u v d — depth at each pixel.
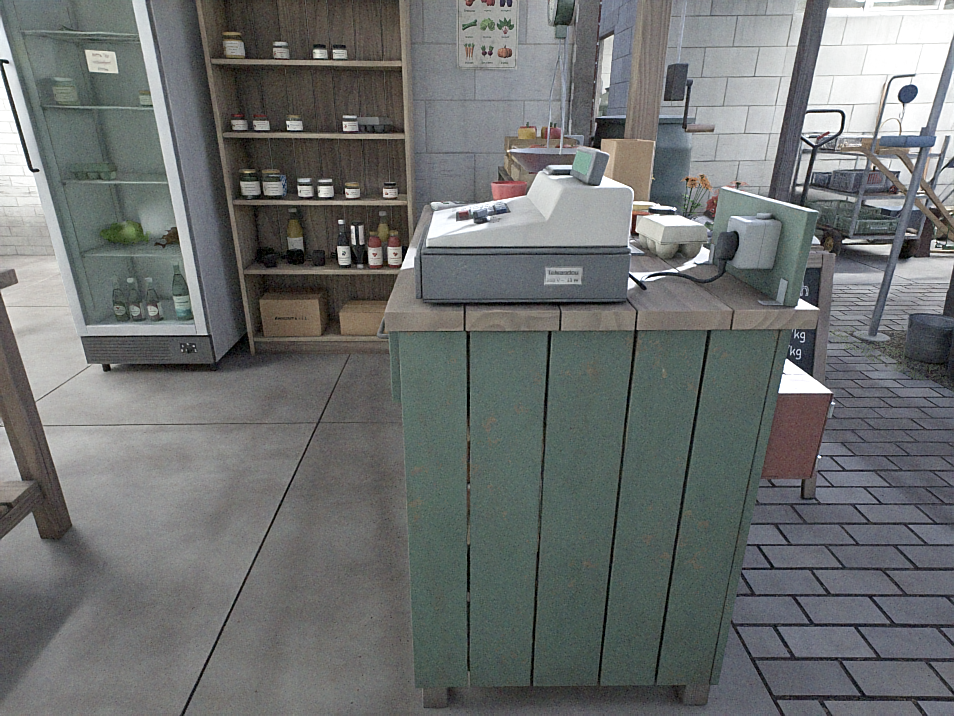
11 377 1.635
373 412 2.595
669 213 1.437
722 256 1.022
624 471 1.080
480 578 1.165
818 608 1.581
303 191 2.921
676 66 1.959
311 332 3.189
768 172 6.129
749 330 0.983
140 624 1.526
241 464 2.210
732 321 0.967
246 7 2.854
